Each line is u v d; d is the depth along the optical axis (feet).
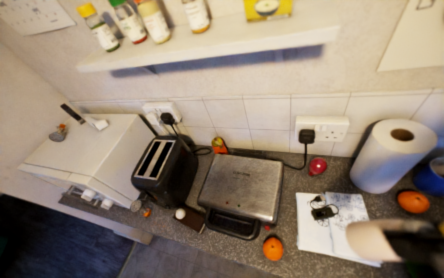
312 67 1.549
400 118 1.663
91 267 5.312
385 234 0.814
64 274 5.413
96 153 2.285
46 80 2.902
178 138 2.387
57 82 2.857
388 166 1.573
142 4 1.219
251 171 2.116
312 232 1.845
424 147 1.392
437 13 1.106
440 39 1.190
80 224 6.344
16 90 2.635
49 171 2.324
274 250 1.728
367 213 1.852
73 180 2.096
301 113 1.934
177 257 4.841
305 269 1.712
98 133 2.558
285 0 1.028
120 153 2.370
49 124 2.977
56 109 3.050
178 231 2.257
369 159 1.679
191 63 1.869
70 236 6.155
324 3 1.067
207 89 2.085
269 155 2.579
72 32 1.999
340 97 1.662
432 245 0.620
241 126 2.382
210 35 1.242
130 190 2.551
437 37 1.186
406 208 1.741
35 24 2.034
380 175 1.697
